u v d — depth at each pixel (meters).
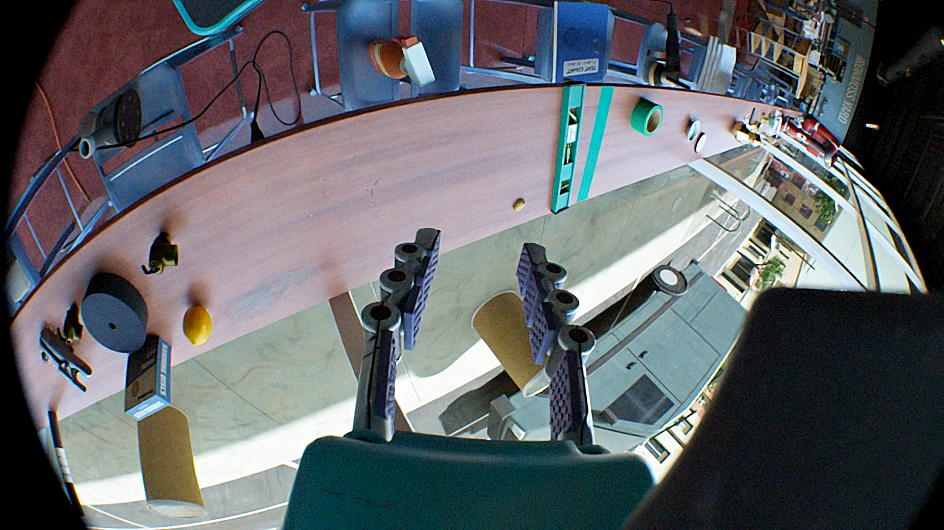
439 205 0.591
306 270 0.492
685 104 0.884
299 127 0.363
